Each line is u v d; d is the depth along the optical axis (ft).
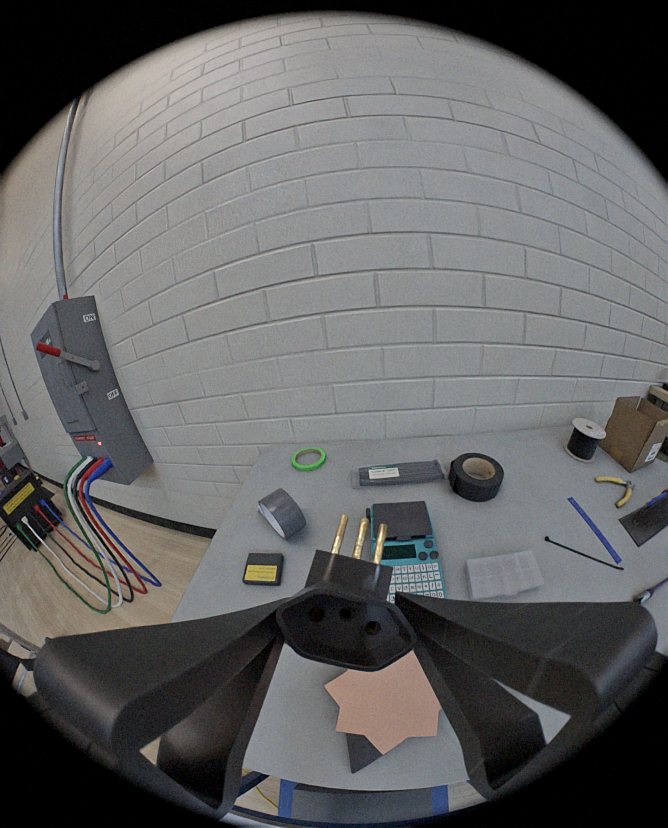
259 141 1.023
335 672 0.626
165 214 1.384
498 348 1.776
